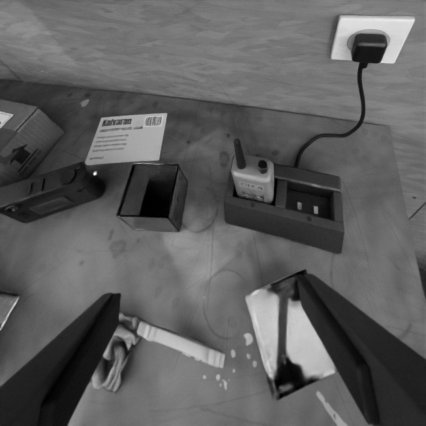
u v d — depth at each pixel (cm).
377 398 5.0
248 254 46.9
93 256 49.9
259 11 44.0
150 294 45.7
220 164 56.3
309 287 7.6
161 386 40.1
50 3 53.8
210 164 56.6
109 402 40.0
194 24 49.3
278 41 47.8
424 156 62.5
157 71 62.4
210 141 59.7
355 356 5.4
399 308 41.7
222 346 41.3
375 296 42.6
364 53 41.1
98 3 50.9
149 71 63.0
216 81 60.2
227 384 39.4
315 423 36.9
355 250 45.8
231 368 40.1
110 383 40.2
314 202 48.8
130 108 67.9
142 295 45.7
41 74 74.3
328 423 36.8
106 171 58.8
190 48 54.2
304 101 58.3
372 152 54.5
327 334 6.3
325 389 38.2
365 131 57.2
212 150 58.3
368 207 49.1
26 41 64.7
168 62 59.0
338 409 37.3
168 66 60.1
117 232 51.5
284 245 47.0
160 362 41.3
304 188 48.2
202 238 49.0
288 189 50.4
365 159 53.8
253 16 45.0
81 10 53.3
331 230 42.9
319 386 38.4
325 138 57.1
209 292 44.8
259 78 56.1
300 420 37.1
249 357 40.4
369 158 53.9
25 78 77.6
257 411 37.9
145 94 70.8
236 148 37.8
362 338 5.4
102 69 66.6
